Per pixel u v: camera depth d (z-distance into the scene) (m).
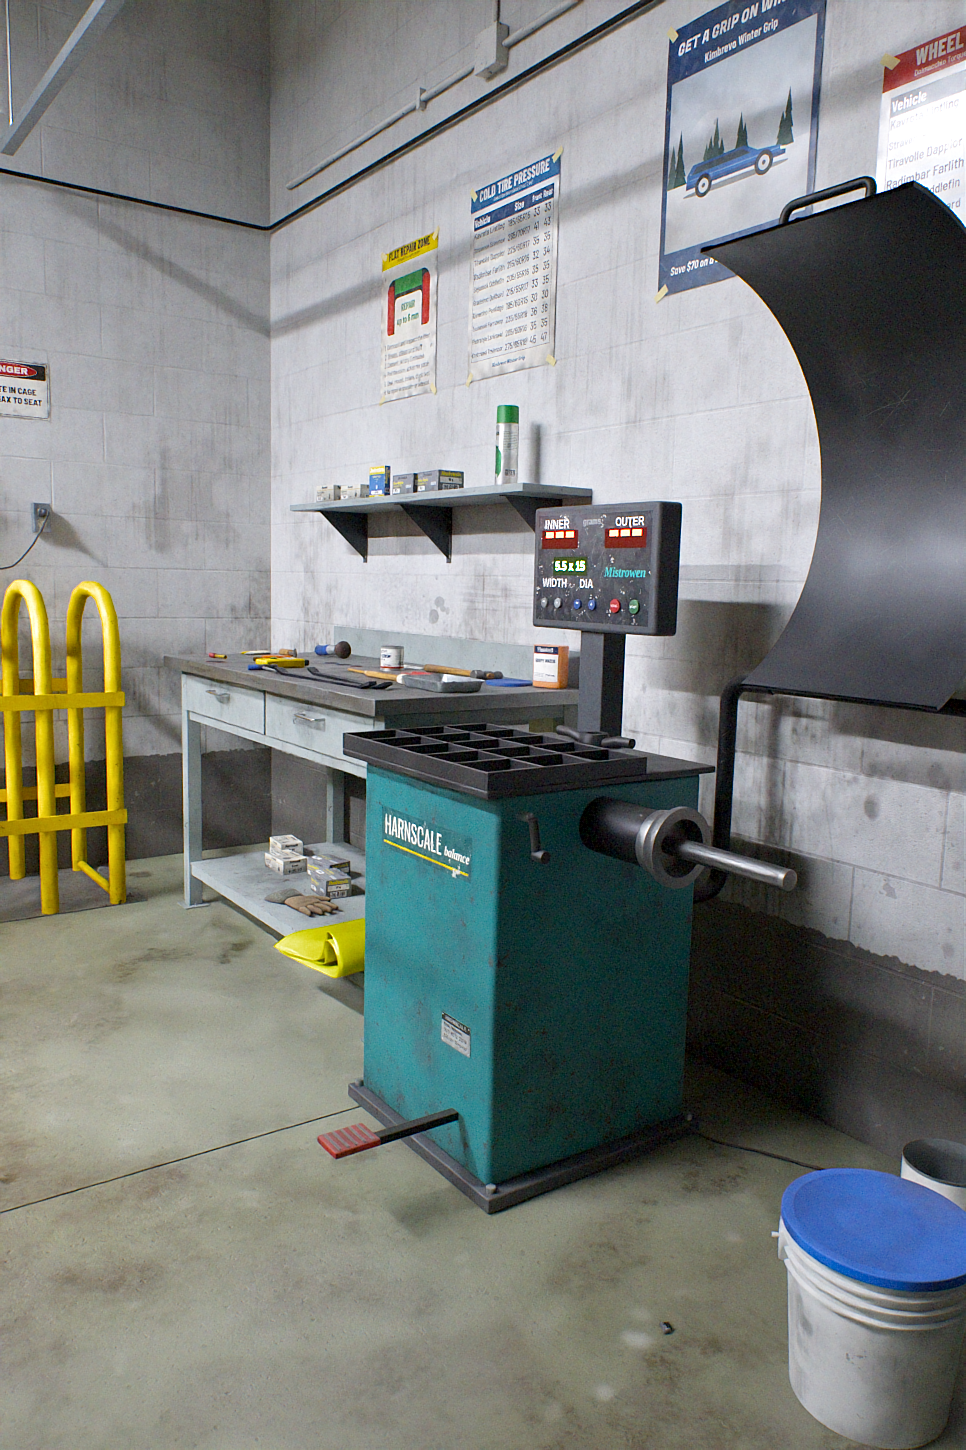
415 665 3.578
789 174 2.326
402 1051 2.294
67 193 3.992
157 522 4.338
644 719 2.800
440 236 3.437
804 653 2.181
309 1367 1.625
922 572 2.072
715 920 2.637
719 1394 1.591
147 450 4.279
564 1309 1.768
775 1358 1.668
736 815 2.562
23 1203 2.026
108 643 3.718
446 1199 2.073
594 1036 2.168
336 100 3.935
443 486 3.150
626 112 2.723
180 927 3.621
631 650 2.825
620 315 2.785
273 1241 1.929
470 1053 2.077
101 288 4.103
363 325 3.871
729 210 2.468
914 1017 2.201
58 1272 1.830
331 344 4.077
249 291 4.435
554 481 3.043
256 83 4.343
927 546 2.076
